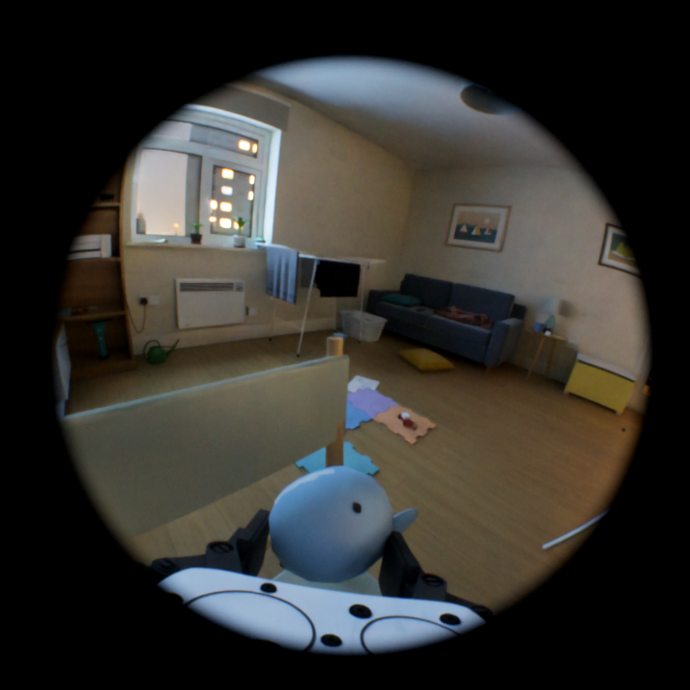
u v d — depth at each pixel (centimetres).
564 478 131.0
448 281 327.9
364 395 190.7
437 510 106.7
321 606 6.2
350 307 367.0
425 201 360.8
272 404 28.0
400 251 403.7
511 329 248.8
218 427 24.0
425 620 6.0
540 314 288.3
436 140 258.2
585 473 135.4
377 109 214.6
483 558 86.8
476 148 256.1
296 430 31.3
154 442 20.0
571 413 208.7
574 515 105.8
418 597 8.3
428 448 145.7
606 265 230.9
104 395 142.3
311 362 31.3
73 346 161.3
